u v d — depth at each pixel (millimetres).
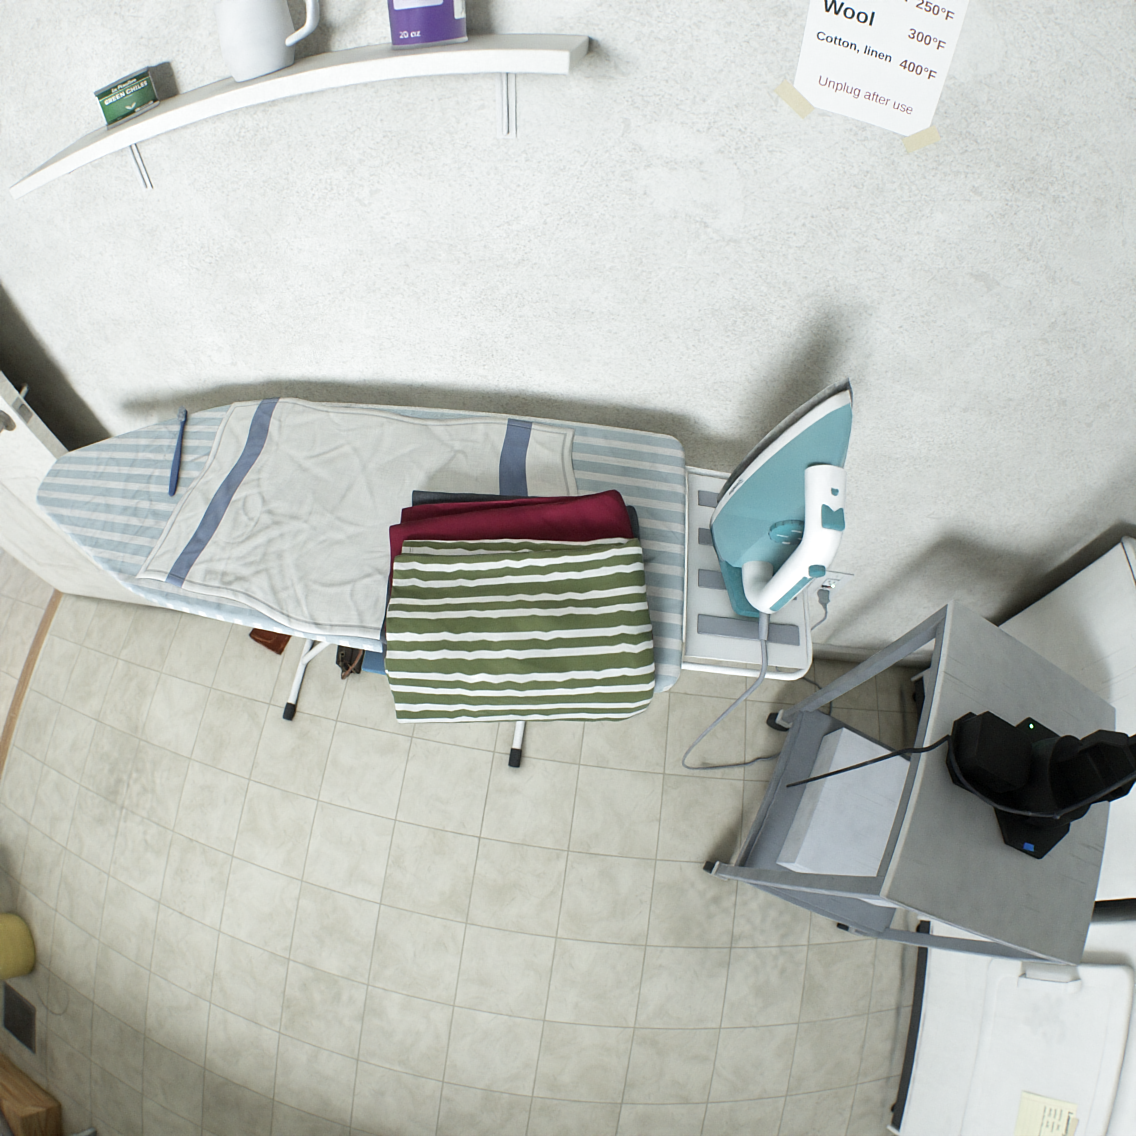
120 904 1021
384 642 536
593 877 1193
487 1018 1008
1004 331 486
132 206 457
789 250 491
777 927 1123
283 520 613
